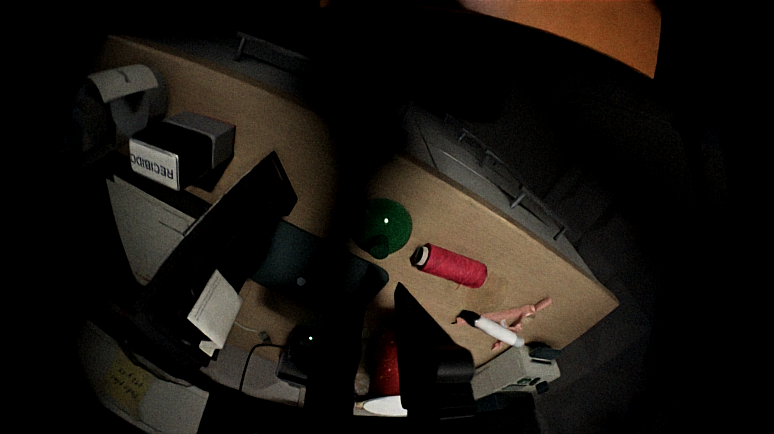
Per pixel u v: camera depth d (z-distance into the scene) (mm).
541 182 1149
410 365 132
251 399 72
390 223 202
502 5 170
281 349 375
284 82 244
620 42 167
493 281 271
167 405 220
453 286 275
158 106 138
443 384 97
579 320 345
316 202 213
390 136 275
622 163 756
